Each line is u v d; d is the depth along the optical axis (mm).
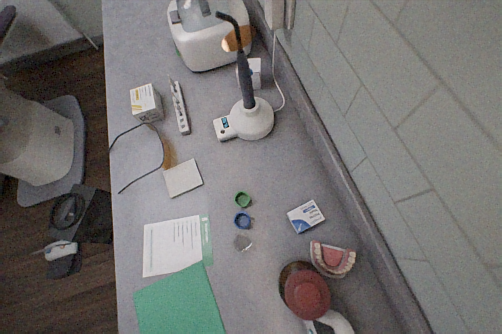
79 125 1708
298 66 458
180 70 618
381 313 361
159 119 562
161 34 685
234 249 424
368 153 307
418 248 268
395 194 278
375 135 279
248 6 650
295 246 414
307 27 364
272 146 498
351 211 392
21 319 1261
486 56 140
